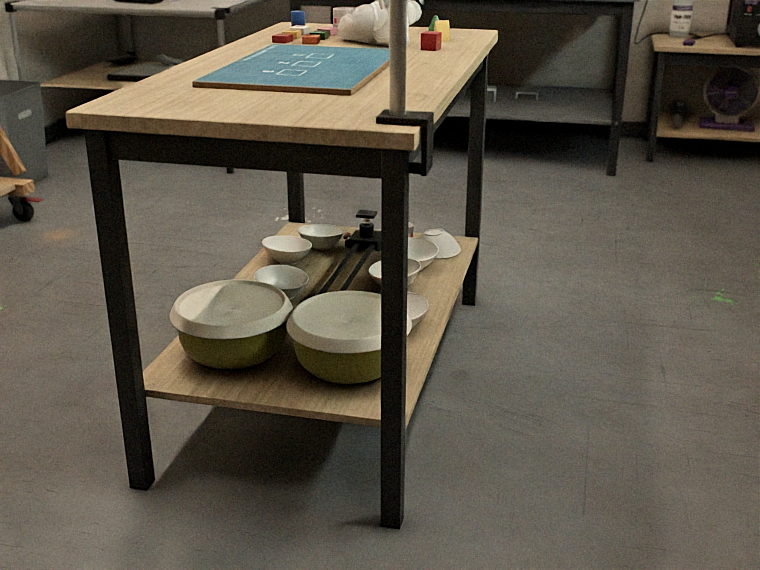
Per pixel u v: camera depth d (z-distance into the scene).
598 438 2.105
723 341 2.553
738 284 2.917
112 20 4.954
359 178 3.949
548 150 4.372
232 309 1.971
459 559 1.728
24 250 3.167
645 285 2.907
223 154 1.591
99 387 2.311
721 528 1.813
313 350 1.832
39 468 1.991
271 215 3.508
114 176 1.666
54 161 4.175
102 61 4.894
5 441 2.087
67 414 2.193
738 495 1.911
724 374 2.382
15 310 2.724
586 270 3.018
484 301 2.793
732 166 4.133
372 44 2.256
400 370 1.666
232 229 3.365
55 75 4.482
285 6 4.760
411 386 1.883
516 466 2.003
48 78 4.427
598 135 4.634
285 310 1.933
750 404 2.245
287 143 1.556
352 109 1.617
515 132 4.685
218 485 1.937
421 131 1.522
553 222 3.444
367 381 1.869
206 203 3.636
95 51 4.816
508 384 2.331
